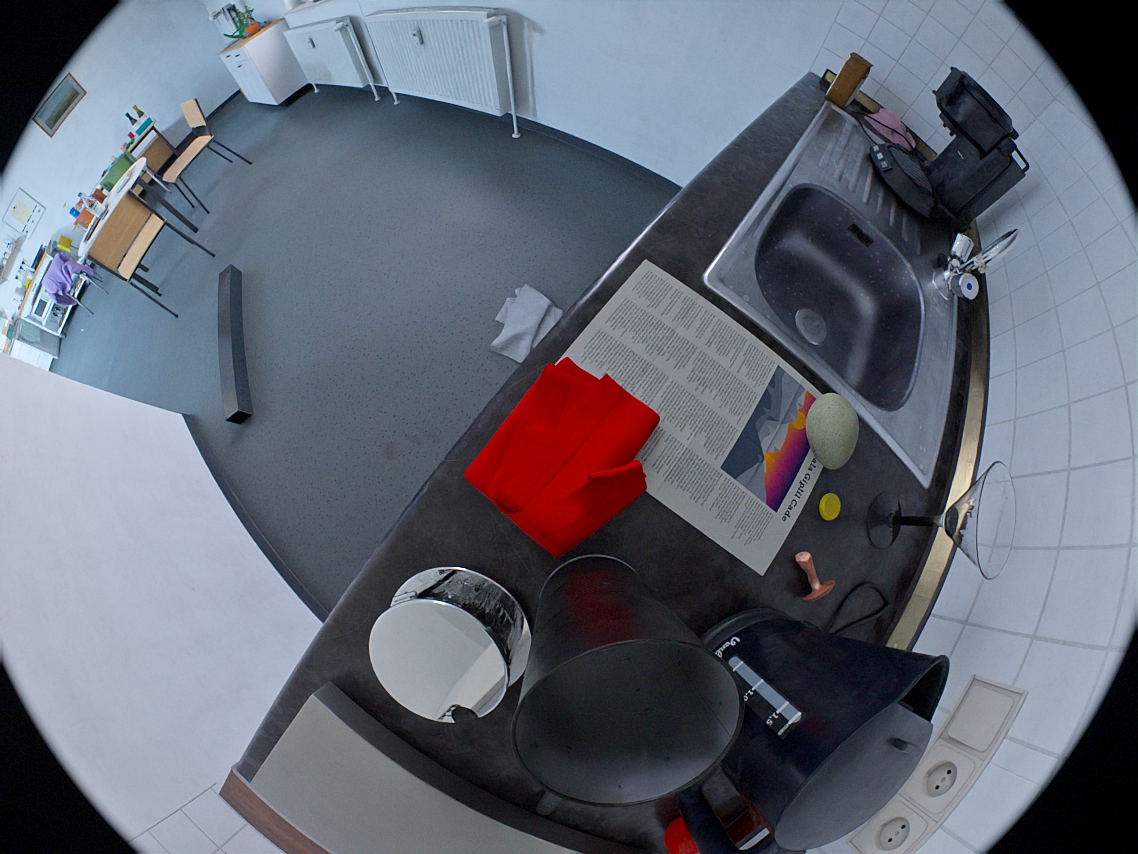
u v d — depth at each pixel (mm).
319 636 293
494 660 220
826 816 78
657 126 1131
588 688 223
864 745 92
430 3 868
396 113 1606
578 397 331
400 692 212
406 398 1223
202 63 1271
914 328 396
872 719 99
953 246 345
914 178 390
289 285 1336
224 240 1435
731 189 406
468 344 1263
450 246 1353
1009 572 162
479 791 246
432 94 1396
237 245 1416
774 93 708
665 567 312
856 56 355
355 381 1237
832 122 484
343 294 1316
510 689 286
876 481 325
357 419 1208
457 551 315
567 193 1413
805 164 435
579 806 249
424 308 1294
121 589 363
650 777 117
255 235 1422
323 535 1119
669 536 318
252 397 1226
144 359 1283
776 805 97
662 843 227
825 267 546
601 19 757
